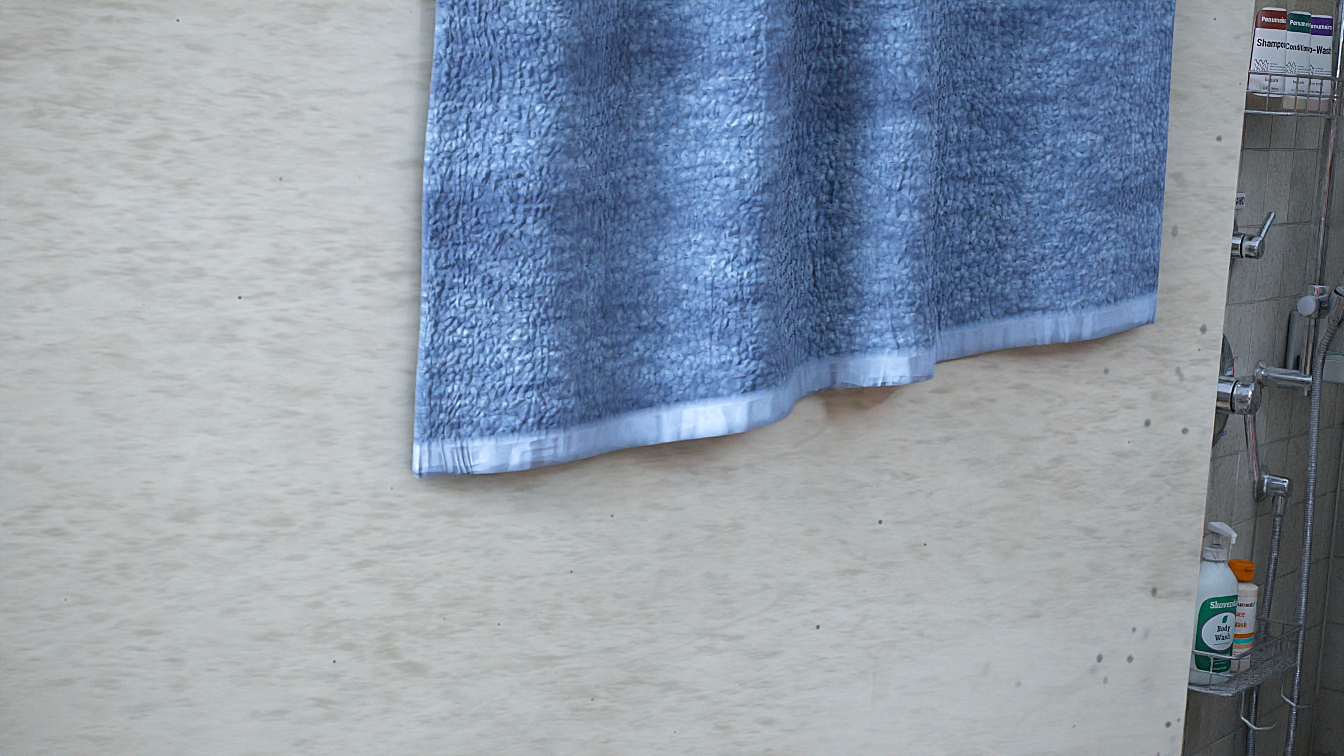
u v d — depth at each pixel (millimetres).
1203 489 1802
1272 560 3760
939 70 1637
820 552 1667
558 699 1596
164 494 1463
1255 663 3586
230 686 1497
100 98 1413
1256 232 3617
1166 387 1774
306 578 1509
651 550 1610
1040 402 1728
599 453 1563
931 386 1686
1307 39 3418
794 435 1645
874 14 1591
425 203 1499
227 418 1473
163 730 1483
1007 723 1755
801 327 1625
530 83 1493
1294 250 3769
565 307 1529
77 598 1449
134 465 1452
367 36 1477
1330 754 4141
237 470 1480
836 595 1677
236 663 1497
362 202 1491
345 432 1507
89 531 1446
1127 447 1766
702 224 1557
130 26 1415
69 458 1435
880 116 1597
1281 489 3736
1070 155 1680
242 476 1482
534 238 1510
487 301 1514
